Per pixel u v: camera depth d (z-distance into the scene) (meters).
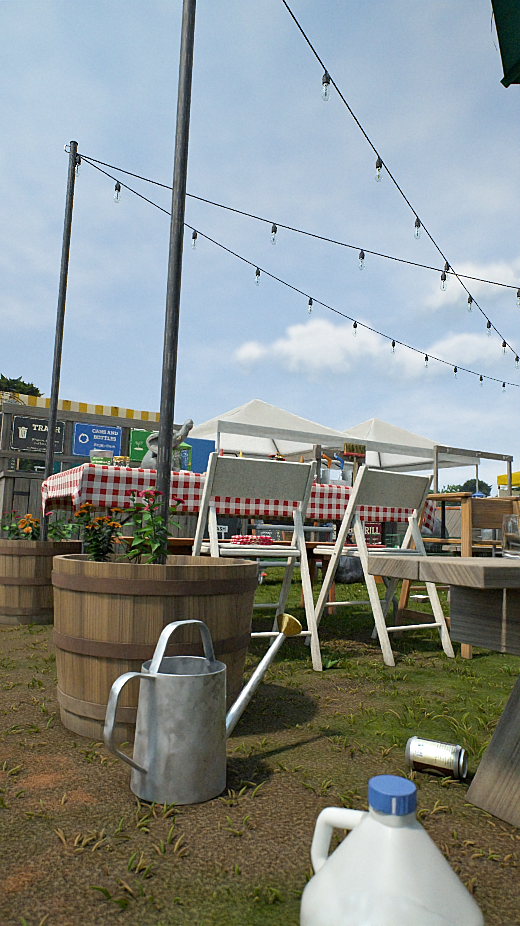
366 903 0.509
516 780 1.066
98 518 1.622
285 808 1.101
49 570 3.007
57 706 1.667
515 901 0.843
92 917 0.775
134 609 1.401
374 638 2.938
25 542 2.981
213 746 1.142
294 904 0.818
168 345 1.736
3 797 1.104
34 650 2.391
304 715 1.667
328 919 0.520
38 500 4.688
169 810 1.065
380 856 0.528
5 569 2.990
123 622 1.402
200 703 1.133
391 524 11.468
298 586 5.484
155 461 2.639
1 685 1.861
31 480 4.675
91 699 1.427
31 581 2.975
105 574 1.415
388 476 2.611
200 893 0.835
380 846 0.533
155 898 0.820
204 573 1.447
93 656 1.420
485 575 0.937
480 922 0.526
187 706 1.124
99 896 0.820
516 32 1.960
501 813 1.086
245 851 0.948
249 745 1.418
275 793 1.163
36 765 1.255
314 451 6.816
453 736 1.536
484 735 1.553
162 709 1.125
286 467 2.388
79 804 1.087
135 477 2.405
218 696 1.165
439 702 1.842
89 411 8.568
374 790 0.554
